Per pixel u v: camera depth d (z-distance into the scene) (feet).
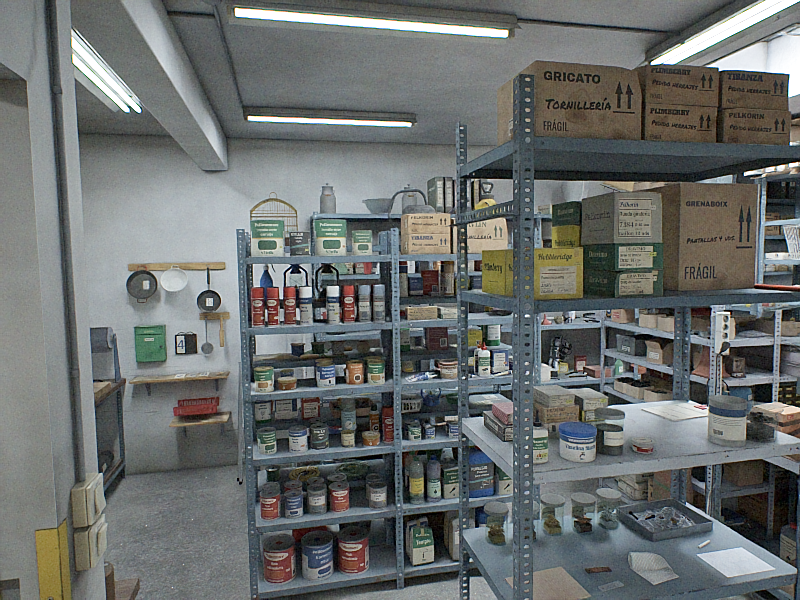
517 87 4.334
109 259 14.313
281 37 8.137
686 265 5.400
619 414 4.912
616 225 4.681
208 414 14.977
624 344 12.369
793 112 13.037
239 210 14.948
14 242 3.362
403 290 10.576
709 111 4.871
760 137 5.008
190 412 14.194
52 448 3.507
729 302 4.894
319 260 8.791
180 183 14.564
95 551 3.864
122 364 14.570
